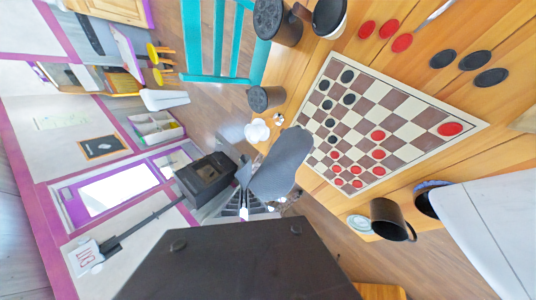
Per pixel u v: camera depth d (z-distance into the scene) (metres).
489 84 0.222
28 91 2.540
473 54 0.218
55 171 1.908
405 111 0.292
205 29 1.449
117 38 1.818
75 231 1.574
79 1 1.437
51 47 1.760
